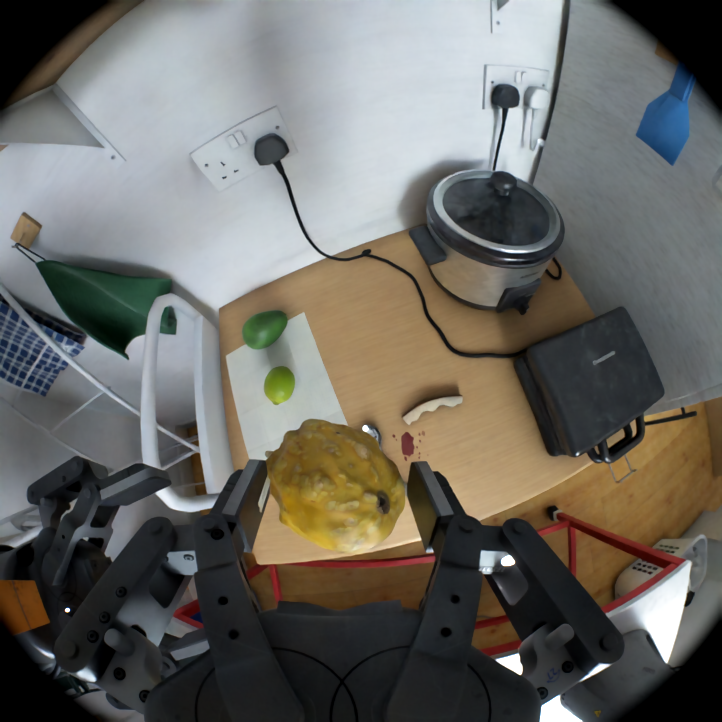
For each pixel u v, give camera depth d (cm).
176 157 24.3
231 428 47.4
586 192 30.0
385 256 52.0
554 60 15.9
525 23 11.0
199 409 41.7
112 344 41.4
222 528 6.3
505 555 6.1
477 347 41.9
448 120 30.0
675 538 52.2
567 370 28.5
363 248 54.0
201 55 12.8
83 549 6.1
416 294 47.5
